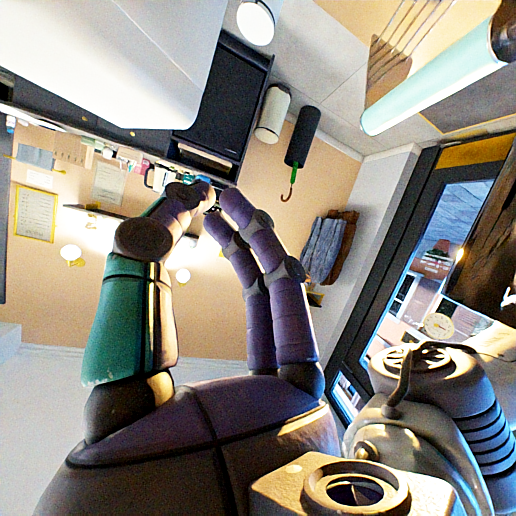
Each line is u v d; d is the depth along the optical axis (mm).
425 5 166
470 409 110
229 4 910
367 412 123
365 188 1893
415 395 123
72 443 1175
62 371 1571
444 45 199
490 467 102
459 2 162
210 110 1128
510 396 130
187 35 414
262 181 1794
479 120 1073
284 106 1428
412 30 197
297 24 908
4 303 1478
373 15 196
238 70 1106
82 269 1584
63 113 945
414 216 1485
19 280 1475
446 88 125
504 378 133
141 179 1524
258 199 1832
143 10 336
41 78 469
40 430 1177
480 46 99
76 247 1425
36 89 890
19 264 1446
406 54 223
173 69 422
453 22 177
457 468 90
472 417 110
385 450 93
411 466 83
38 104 908
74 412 1334
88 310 1688
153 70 391
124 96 436
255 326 64
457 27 180
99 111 610
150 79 393
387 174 1675
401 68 203
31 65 409
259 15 682
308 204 1985
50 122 975
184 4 385
